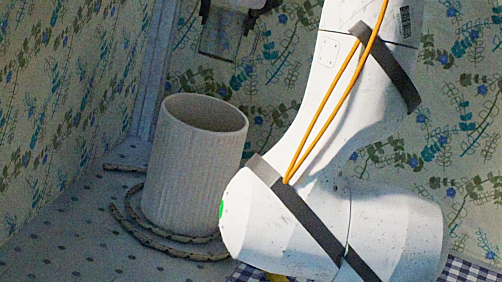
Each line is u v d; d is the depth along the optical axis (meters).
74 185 2.230
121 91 2.334
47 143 2.053
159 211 2.160
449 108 2.284
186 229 2.158
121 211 2.188
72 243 2.057
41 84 1.950
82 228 2.107
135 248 2.091
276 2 2.069
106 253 2.055
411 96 1.379
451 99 2.278
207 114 2.232
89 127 2.226
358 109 1.358
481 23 2.221
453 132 2.295
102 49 2.165
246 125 2.150
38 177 2.062
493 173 2.294
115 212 2.163
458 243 2.355
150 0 2.331
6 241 2.014
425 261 1.391
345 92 1.327
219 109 2.223
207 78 2.415
